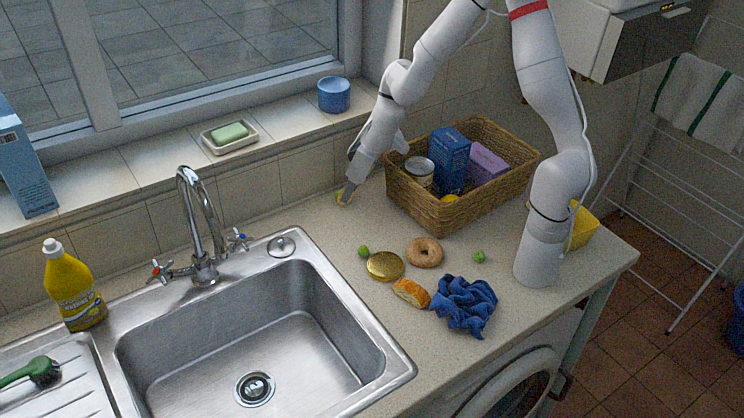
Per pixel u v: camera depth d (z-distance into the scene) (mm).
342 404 1017
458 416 1377
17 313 1122
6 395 1000
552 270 1229
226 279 1220
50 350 1072
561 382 1778
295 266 1290
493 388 1368
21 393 1004
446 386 1079
